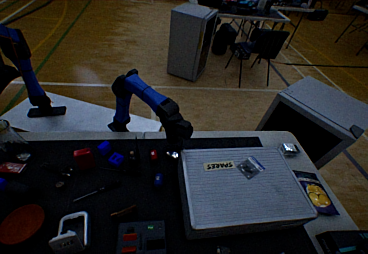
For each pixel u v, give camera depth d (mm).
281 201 673
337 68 3587
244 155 796
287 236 735
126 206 744
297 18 5713
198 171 719
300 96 1227
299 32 4829
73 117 1164
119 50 3133
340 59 3896
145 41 3476
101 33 3500
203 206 631
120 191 782
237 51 3410
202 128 2113
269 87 2864
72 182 786
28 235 637
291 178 744
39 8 3938
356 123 1094
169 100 730
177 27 2294
